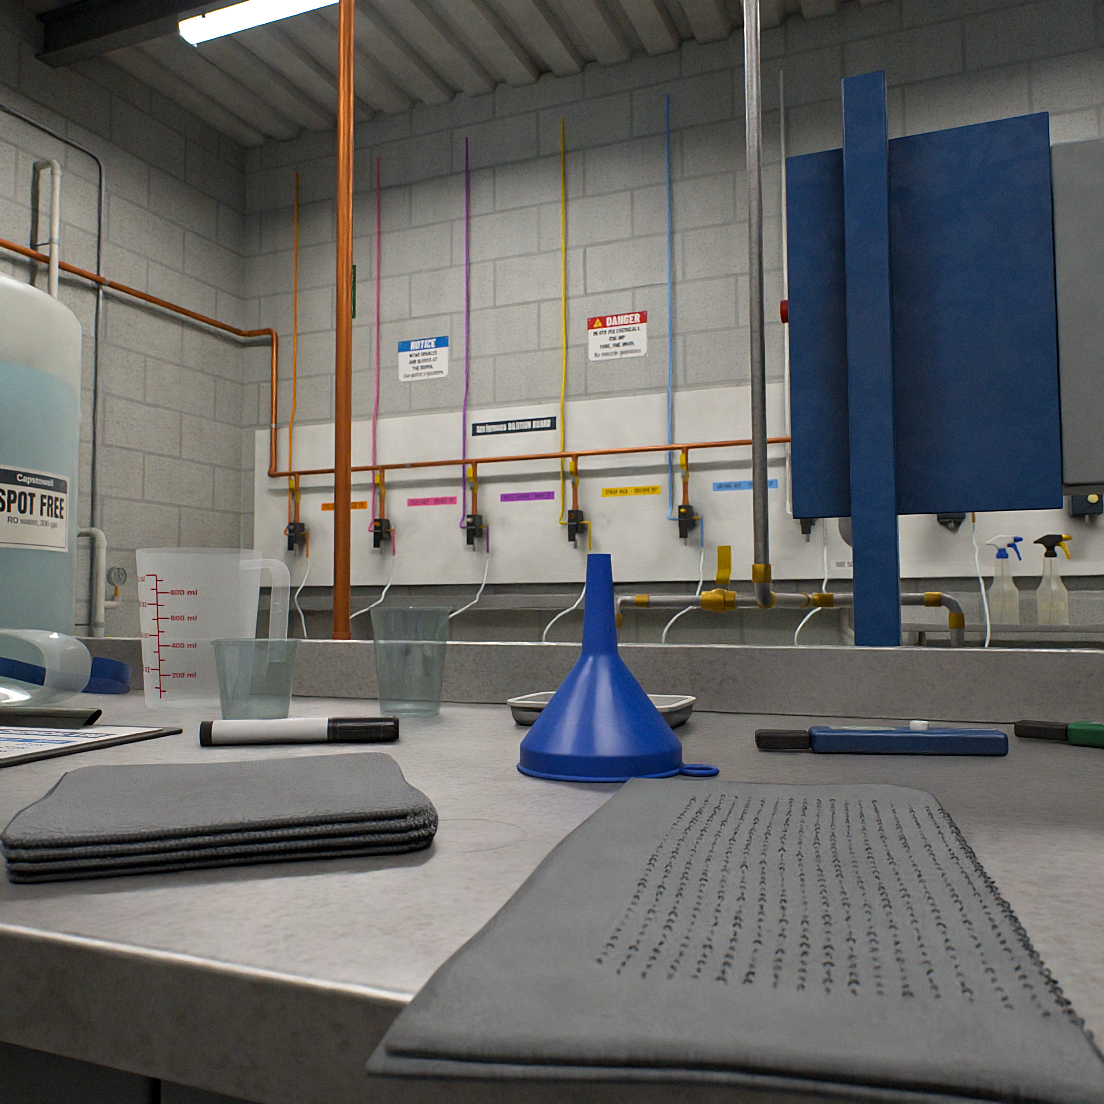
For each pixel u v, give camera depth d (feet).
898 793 1.480
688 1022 0.675
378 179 13.942
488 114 13.391
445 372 13.424
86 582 12.016
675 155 12.310
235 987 0.850
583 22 11.758
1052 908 0.997
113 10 11.235
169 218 13.477
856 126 3.000
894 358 3.045
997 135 2.964
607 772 1.711
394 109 13.802
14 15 11.295
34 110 11.510
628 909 0.928
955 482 2.957
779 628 11.493
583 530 12.414
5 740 2.181
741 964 0.794
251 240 14.879
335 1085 0.806
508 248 13.159
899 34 11.327
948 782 1.695
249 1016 0.843
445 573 13.154
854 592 2.930
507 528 12.831
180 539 13.503
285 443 14.304
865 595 2.916
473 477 12.825
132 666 3.646
